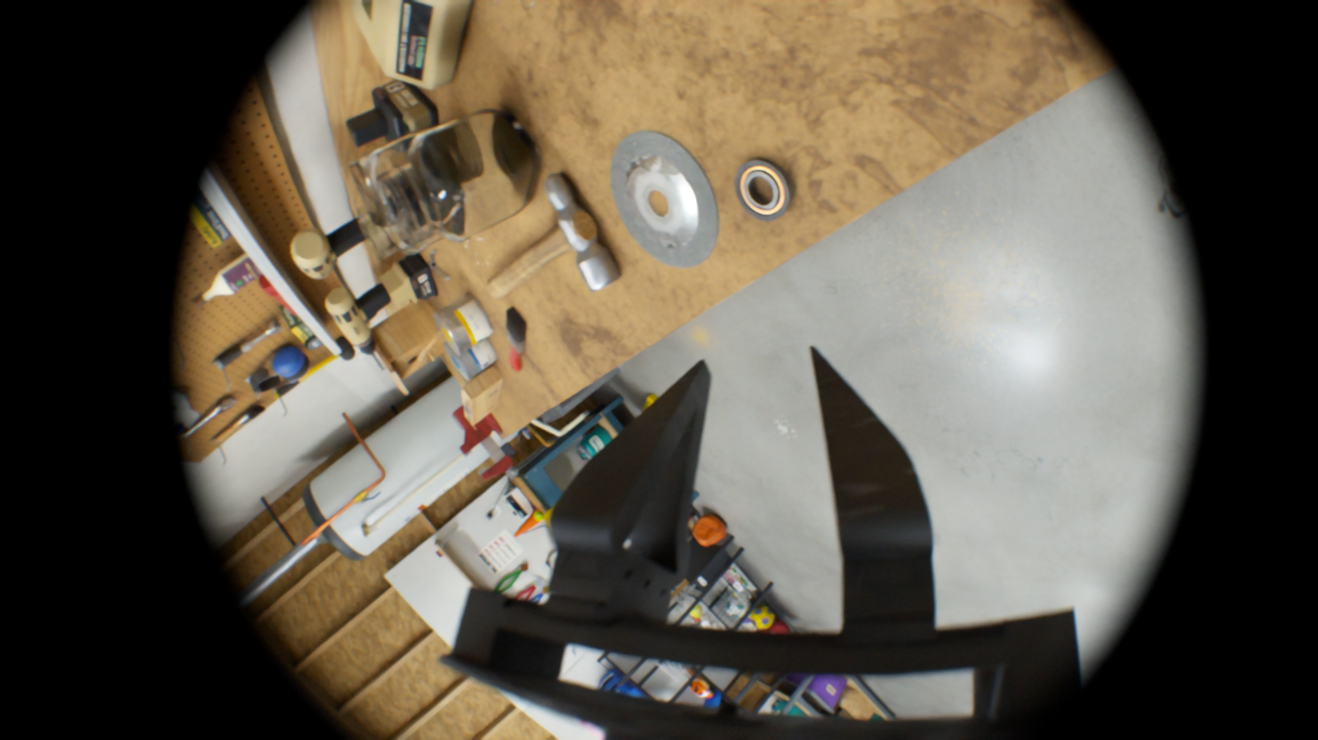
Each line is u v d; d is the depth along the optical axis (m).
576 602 0.100
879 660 0.072
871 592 0.080
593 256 0.354
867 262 1.201
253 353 0.854
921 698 2.679
